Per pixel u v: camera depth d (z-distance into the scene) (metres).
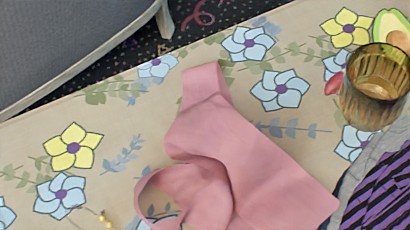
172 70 0.948
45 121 0.913
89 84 2.075
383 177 0.842
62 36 1.685
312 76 0.938
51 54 1.717
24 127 0.910
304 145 0.887
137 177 0.870
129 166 0.878
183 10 2.203
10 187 0.868
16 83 1.715
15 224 0.843
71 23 1.668
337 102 0.917
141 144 0.893
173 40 2.147
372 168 0.853
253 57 0.955
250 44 0.966
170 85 0.936
